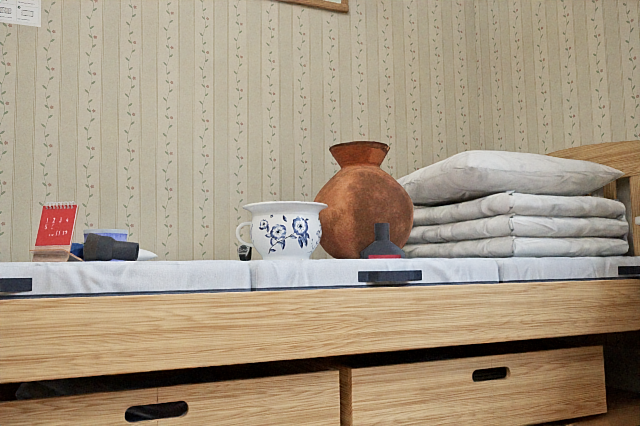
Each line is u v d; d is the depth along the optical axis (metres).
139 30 2.083
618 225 1.785
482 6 2.671
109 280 1.082
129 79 2.053
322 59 2.373
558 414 1.504
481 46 2.671
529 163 1.749
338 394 1.261
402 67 2.529
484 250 1.700
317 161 2.321
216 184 2.145
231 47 2.219
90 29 2.015
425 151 2.537
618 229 1.786
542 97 2.319
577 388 1.539
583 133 2.130
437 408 1.359
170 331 1.082
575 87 2.168
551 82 2.277
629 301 1.577
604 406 1.572
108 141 2.005
